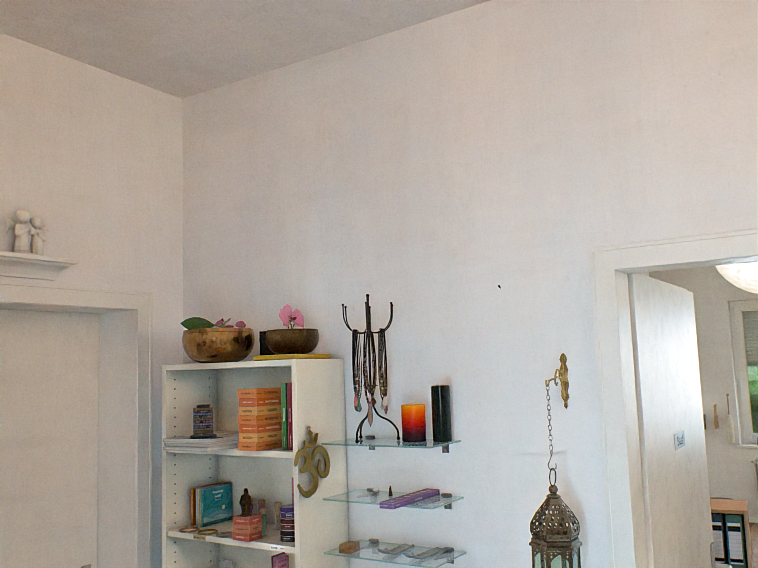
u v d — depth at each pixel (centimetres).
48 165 249.7
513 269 218.2
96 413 280.2
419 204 237.5
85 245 258.8
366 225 248.1
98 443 279.2
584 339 205.2
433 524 225.9
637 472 201.3
